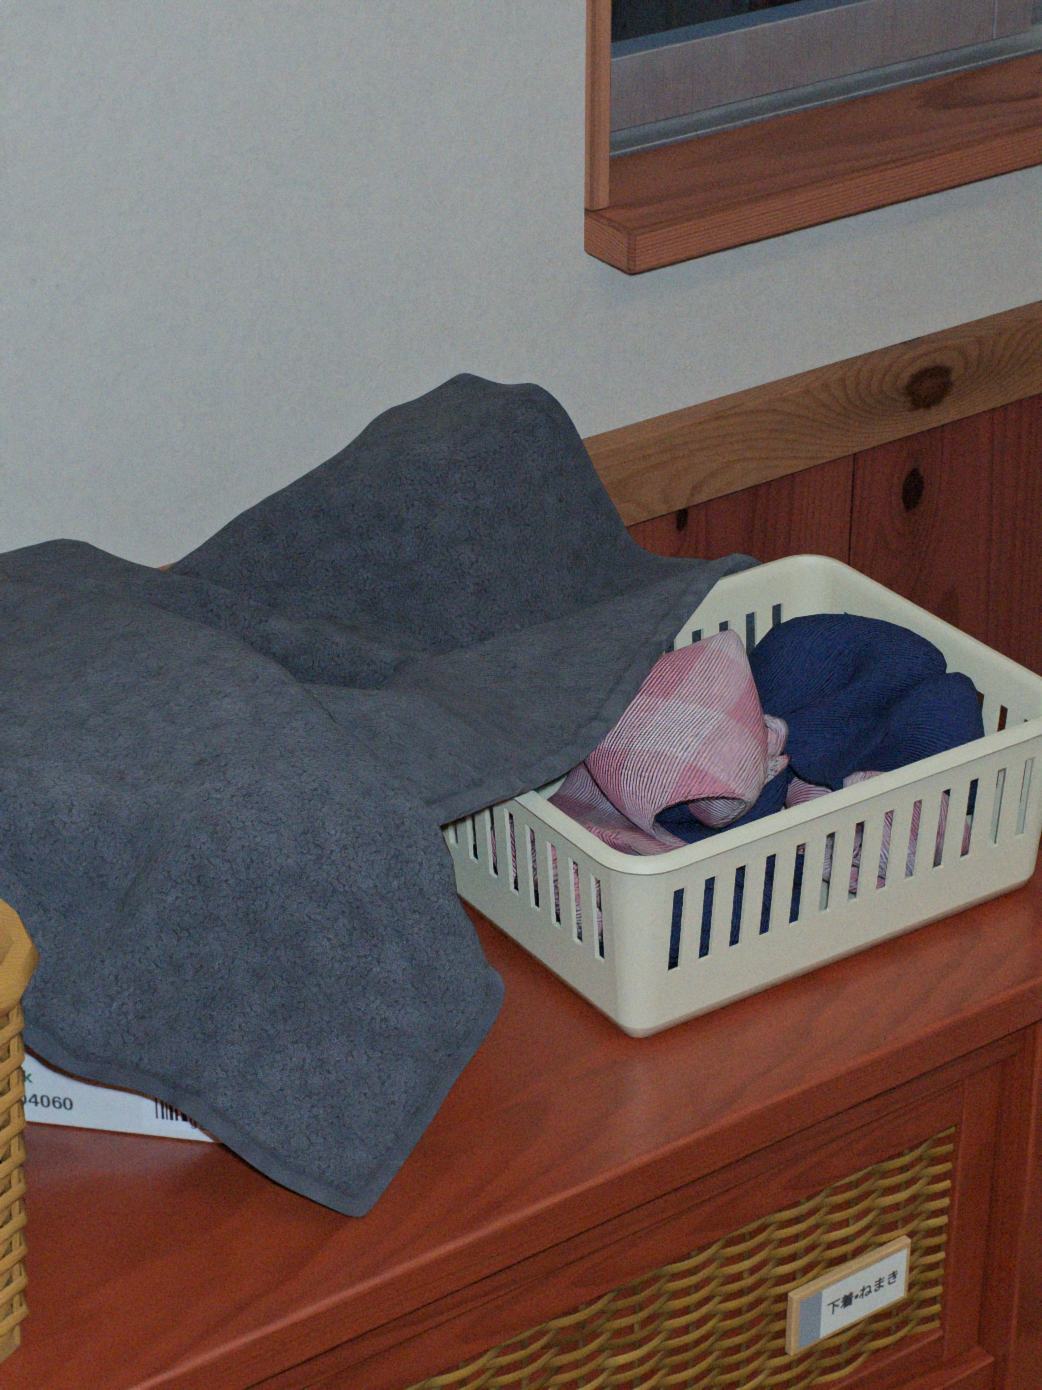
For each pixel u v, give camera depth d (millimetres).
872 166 1633
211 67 1415
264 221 1464
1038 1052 1257
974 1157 1286
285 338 1497
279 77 1438
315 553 1423
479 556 1403
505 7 1498
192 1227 1082
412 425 1432
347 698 1128
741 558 1326
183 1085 1063
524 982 1213
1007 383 1786
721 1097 1148
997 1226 1311
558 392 1613
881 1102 1220
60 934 1067
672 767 1199
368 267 1510
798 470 1713
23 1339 1032
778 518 1733
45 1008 1048
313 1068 1054
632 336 1628
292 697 1096
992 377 1777
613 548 1460
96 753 1090
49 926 1067
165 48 1397
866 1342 1302
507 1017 1192
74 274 1414
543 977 1216
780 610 1356
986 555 1850
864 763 1249
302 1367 1083
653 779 1202
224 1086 1061
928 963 1224
